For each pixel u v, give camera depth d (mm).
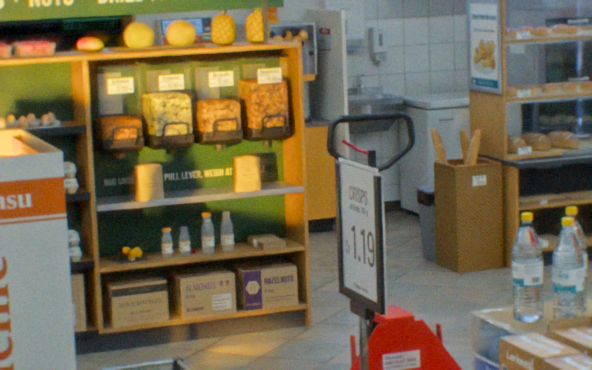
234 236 7579
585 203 9019
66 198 6965
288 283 7435
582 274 4201
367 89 10551
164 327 7261
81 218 7266
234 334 7394
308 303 7468
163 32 9906
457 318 7561
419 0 10616
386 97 10235
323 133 9912
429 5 10648
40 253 3723
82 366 6924
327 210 9995
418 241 9609
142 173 7129
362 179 3160
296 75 7322
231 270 7574
